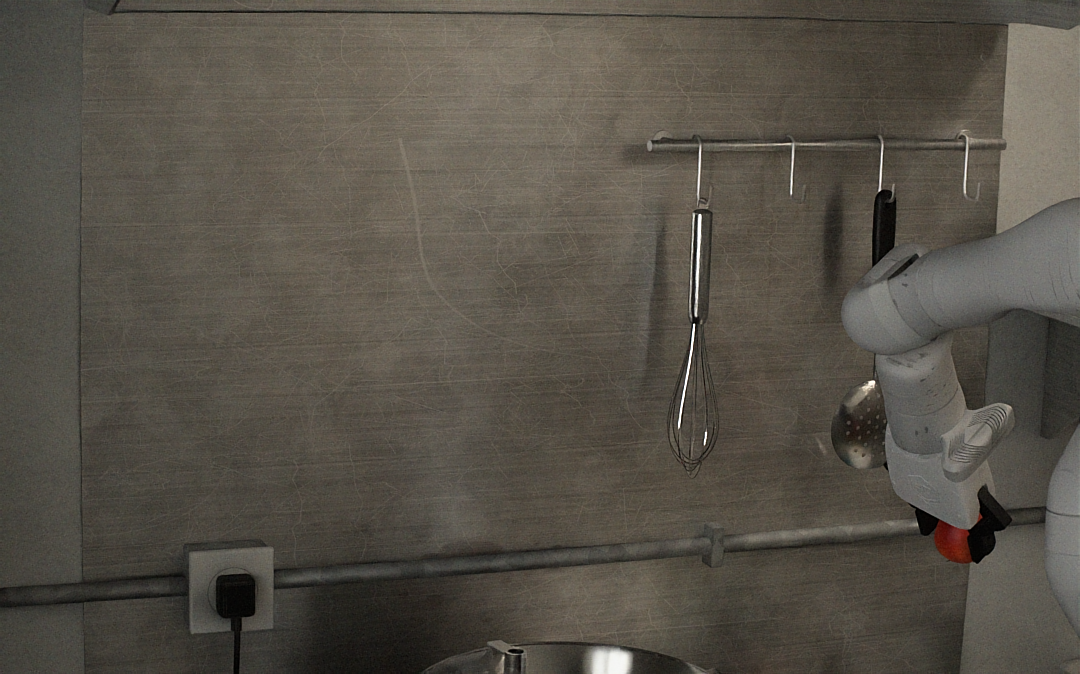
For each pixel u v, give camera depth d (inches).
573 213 90.16
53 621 85.59
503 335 90.04
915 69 94.64
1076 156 98.65
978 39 95.51
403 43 86.30
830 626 98.24
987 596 101.27
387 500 89.54
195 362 85.64
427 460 89.85
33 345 83.37
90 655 86.22
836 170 94.13
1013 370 99.47
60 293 83.39
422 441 89.62
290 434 87.56
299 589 88.88
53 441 84.32
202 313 85.39
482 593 91.81
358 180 86.67
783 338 94.68
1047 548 67.78
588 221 90.46
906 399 80.47
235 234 85.29
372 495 89.27
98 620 86.08
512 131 88.58
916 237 96.16
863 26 93.36
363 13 85.50
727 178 92.36
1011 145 97.28
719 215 92.53
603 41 89.27
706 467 94.48
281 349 86.79
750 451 95.11
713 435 94.32
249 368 86.47
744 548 94.97
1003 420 81.44
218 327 85.72
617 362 92.08
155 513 86.15
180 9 81.40
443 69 87.08
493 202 88.84
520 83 88.33
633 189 90.92
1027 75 96.94
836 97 93.51
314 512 88.51
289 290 86.48
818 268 94.68
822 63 92.98
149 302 84.55
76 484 84.95
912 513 98.70
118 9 80.56
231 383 86.31
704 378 91.46
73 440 84.60
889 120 94.63
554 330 90.80
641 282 91.81
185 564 86.53
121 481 85.42
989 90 96.17
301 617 89.13
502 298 89.73
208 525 87.02
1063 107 97.93
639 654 84.63
